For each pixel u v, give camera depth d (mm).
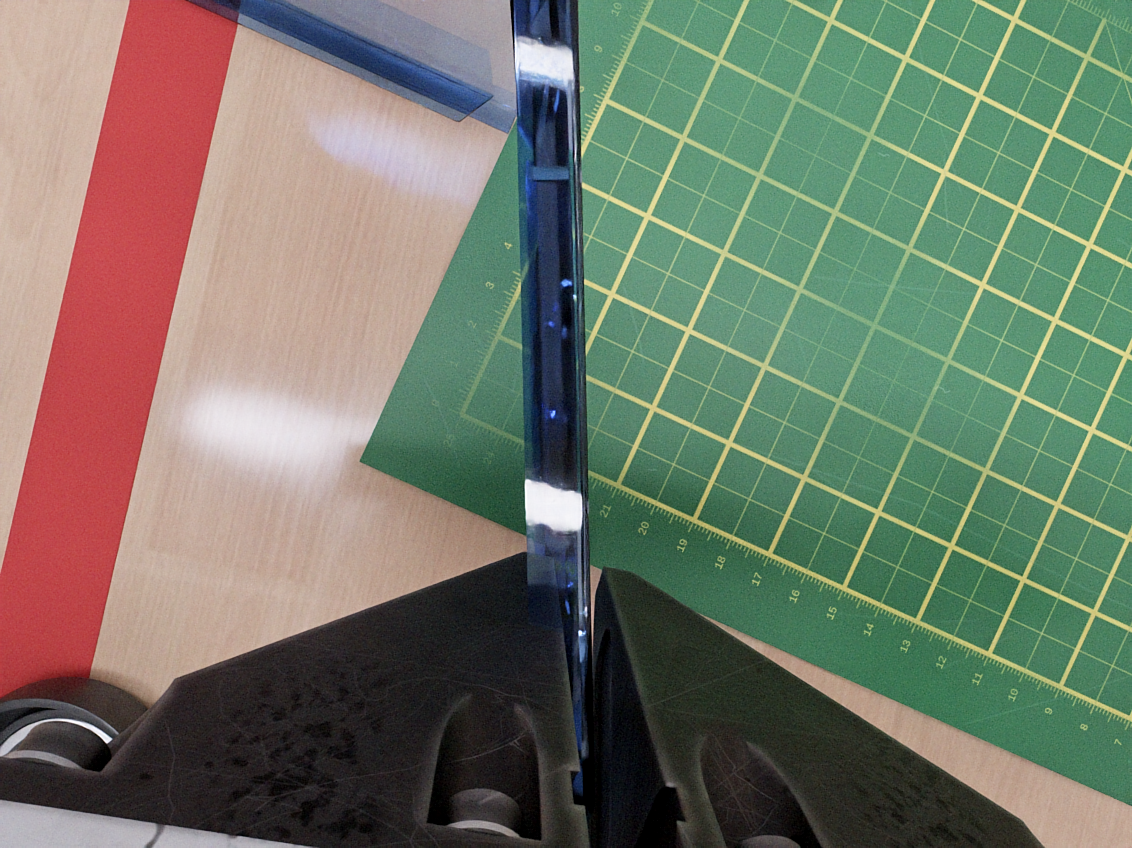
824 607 271
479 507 263
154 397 258
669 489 266
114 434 257
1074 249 272
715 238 265
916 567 272
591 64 261
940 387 271
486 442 262
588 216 262
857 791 73
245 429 260
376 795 59
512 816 60
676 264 264
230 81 257
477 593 98
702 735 77
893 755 81
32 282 255
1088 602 276
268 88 258
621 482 265
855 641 272
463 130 262
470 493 262
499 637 88
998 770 279
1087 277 273
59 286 255
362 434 263
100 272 256
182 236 257
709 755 75
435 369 260
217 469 260
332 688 71
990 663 275
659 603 108
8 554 257
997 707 275
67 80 254
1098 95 271
